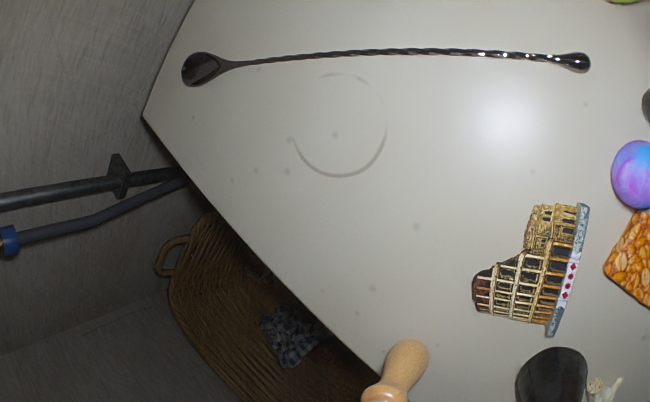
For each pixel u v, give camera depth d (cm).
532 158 17.4
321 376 74.9
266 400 64.0
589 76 15.0
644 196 12.0
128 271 64.5
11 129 25.2
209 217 56.5
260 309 81.6
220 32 25.7
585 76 15.2
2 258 32.2
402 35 19.6
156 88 30.1
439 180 20.0
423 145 20.1
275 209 25.4
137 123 42.4
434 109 19.5
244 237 27.2
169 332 75.1
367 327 23.5
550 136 16.7
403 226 21.4
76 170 37.8
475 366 20.3
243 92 25.3
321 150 23.1
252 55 24.5
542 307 17.3
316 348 68.2
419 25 19.0
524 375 16.8
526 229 17.4
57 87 28.0
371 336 23.4
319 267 24.5
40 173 32.4
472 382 20.5
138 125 42.9
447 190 19.9
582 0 14.2
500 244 18.8
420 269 21.2
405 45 19.6
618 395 15.3
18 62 21.7
